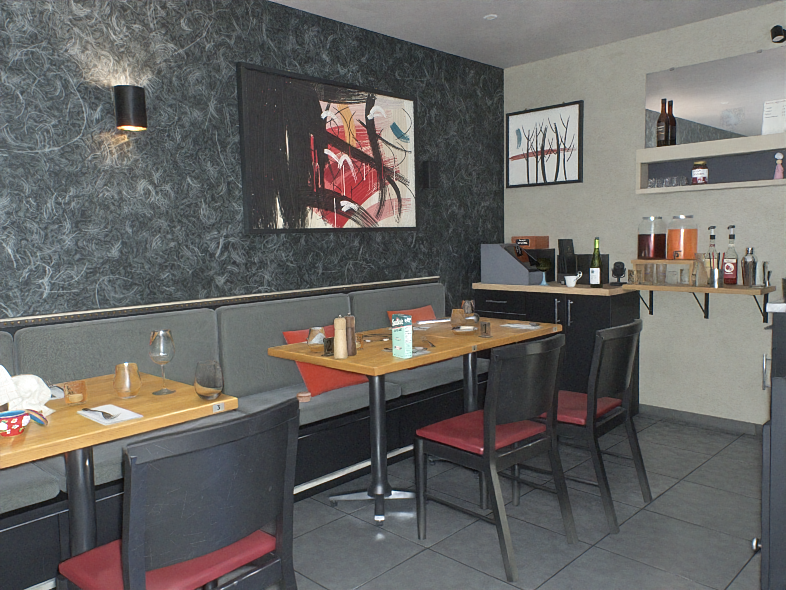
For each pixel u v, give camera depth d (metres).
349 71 3.811
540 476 3.309
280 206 3.461
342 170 3.763
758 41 3.740
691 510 2.894
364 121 3.870
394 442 3.480
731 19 3.826
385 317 3.879
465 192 4.657
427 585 2.320
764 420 3.874
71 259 2.751
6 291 2.586
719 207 3.944
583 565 2.438
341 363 2.590
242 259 3.346
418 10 3.589
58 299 2.722
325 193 3.680
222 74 3.218
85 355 2.642
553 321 4.310
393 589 2.299
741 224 3.869
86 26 2.757
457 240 4.617
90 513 2.045
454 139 4.538
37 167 2.644
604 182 4.433
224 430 1.411
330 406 3.088
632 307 4.249
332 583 2.348
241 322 3.159
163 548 1.399
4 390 1.767
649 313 4.285
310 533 2.740
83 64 2.753
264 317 3.254
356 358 2.639
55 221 2.700
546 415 2.823
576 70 4.511
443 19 3.749
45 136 2.661
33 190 2.638
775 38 3.602
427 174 4.249
